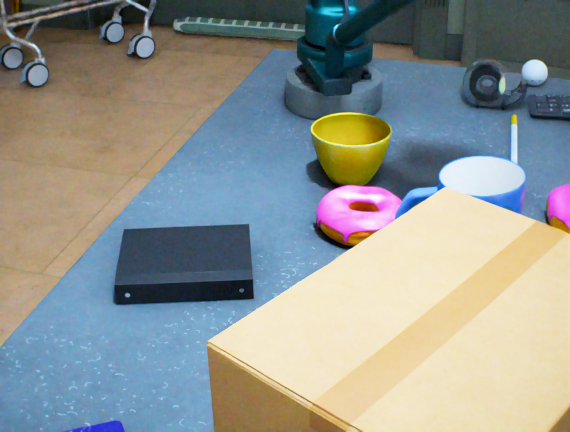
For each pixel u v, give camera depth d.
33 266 2.348
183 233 0.937
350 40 1.097
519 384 0.543
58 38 4.117
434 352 0.573
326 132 1.103
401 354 0.570
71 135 3.105
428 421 0.516
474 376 0.551
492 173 0.903
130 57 3.833
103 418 0.723
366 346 0.581
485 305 0.616
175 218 1.019
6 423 0.716
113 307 0.865
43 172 2.849
